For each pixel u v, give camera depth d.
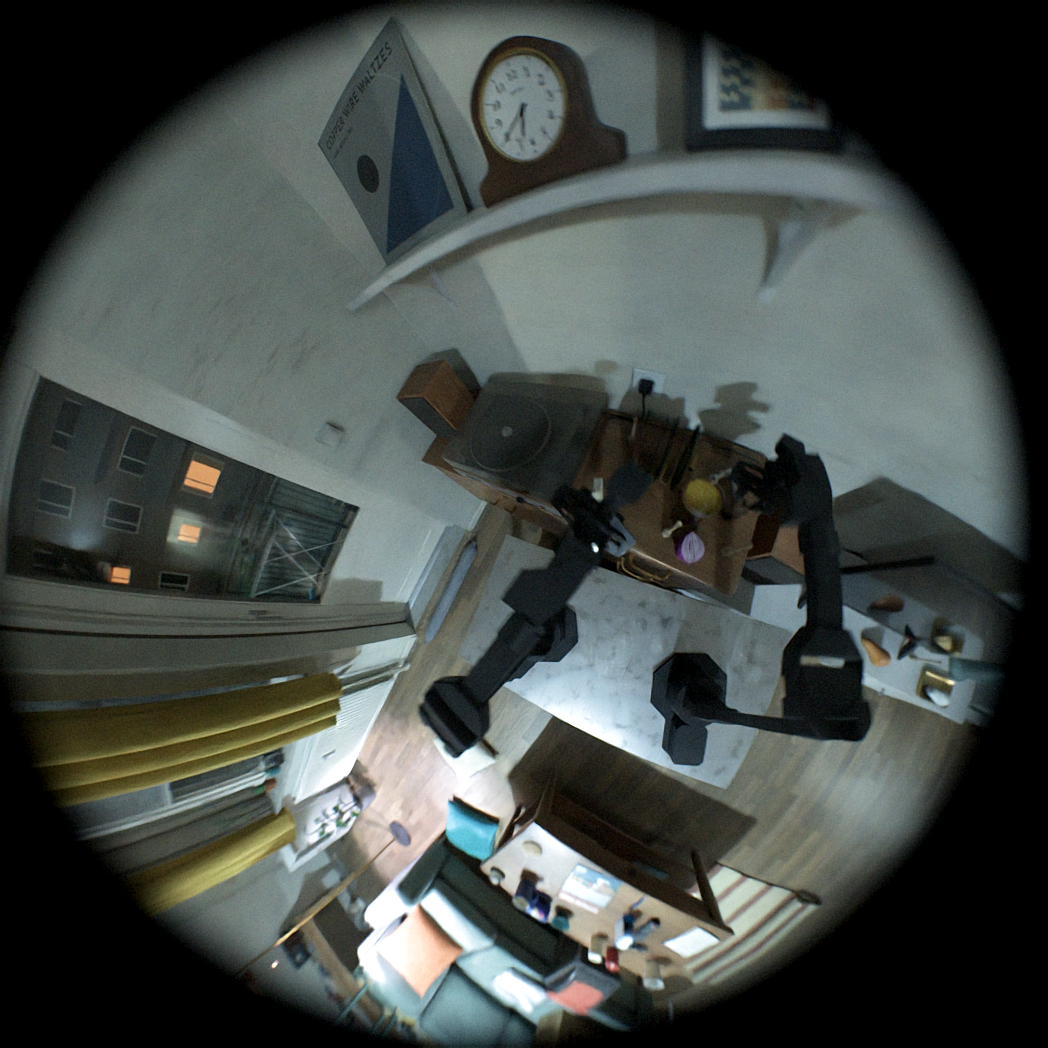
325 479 0.870
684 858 0.456
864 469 0.228
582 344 0.492
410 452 0.960
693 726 0.350
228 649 0.573
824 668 0.116
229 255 0.215
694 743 0.334
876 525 0.268
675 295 0.269
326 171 0.187
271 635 0.786
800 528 0.184
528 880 0.451
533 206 0.139
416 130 0.119
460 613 1.471
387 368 0.707
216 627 0.576
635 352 0.432
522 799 0.918
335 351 0.544
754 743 0.571
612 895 0.324
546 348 0.563
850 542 0.374
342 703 1.004
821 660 0.507
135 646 0.291
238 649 0.607
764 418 0.351
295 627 0.901
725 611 0.434
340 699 0.988
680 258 0.210
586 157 0.101
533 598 0.240
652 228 0.191
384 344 0.654
